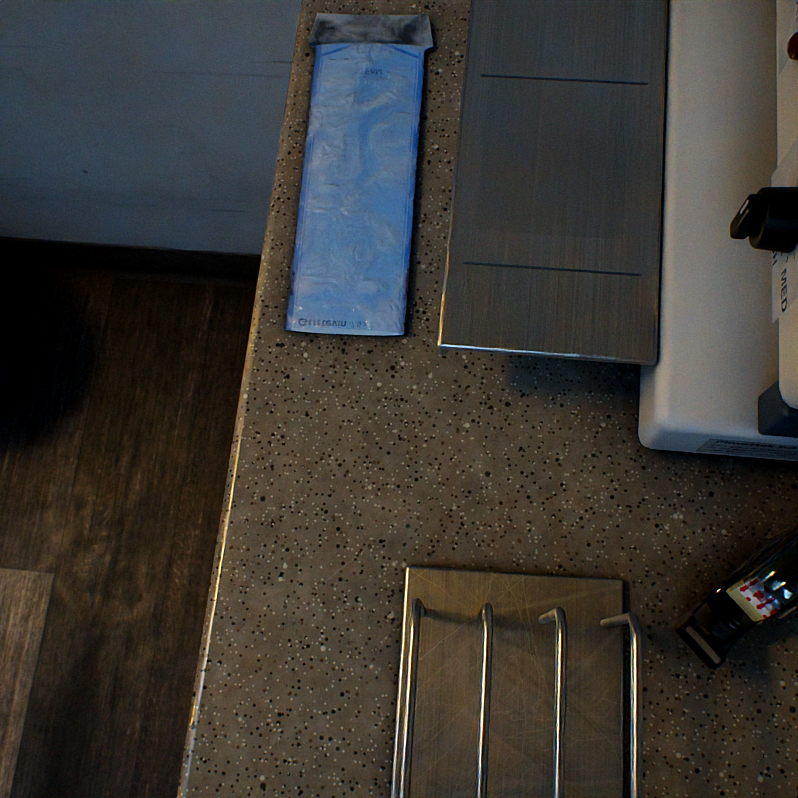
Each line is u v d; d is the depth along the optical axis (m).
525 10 0.541
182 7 0.905
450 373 0.547
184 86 1.036
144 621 1.419
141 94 1.060
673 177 0.506
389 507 0.527
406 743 0.399
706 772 0.479
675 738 0.484
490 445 0.533
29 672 1.408
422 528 0.522
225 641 0.511
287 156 0.594
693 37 0.529
